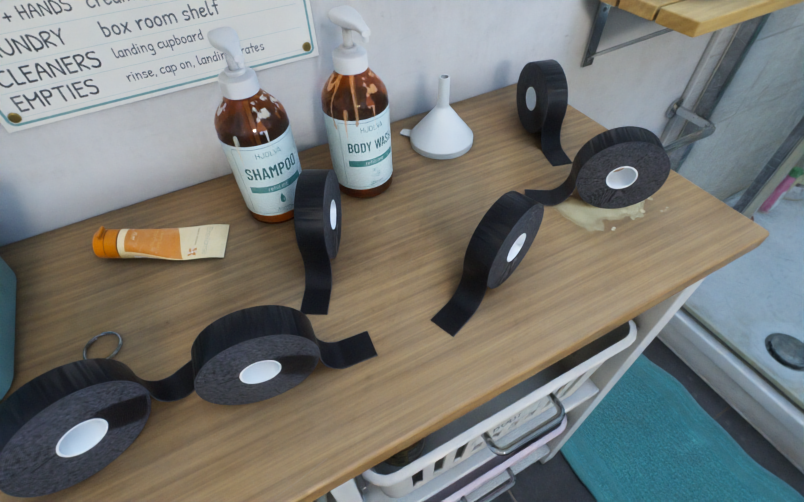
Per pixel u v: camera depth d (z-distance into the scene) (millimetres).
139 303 385
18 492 248
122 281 403
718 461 1013
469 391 320
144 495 281
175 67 407
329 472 286
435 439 644
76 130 406
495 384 323
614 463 1018
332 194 389
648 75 781
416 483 573
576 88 710
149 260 419
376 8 463
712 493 970
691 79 853
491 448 486
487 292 380
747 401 1063
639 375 1161
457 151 508
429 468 521
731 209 439
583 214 440
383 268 402
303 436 302
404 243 423
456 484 905
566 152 513
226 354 262
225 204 471
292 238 433
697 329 1120
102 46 370
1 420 236
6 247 438
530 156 510
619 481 992
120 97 402
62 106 385
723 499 962
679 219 432
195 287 395
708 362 1124
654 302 378
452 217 445
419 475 612
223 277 402
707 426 1066
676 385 1138
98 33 363
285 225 446
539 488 996
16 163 401
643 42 712
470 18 526
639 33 692
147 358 348
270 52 439
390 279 393
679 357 1199
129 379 275
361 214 453
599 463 1018
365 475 442
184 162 477
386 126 419
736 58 819
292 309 294
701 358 1140
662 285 379
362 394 321
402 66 526
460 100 608
